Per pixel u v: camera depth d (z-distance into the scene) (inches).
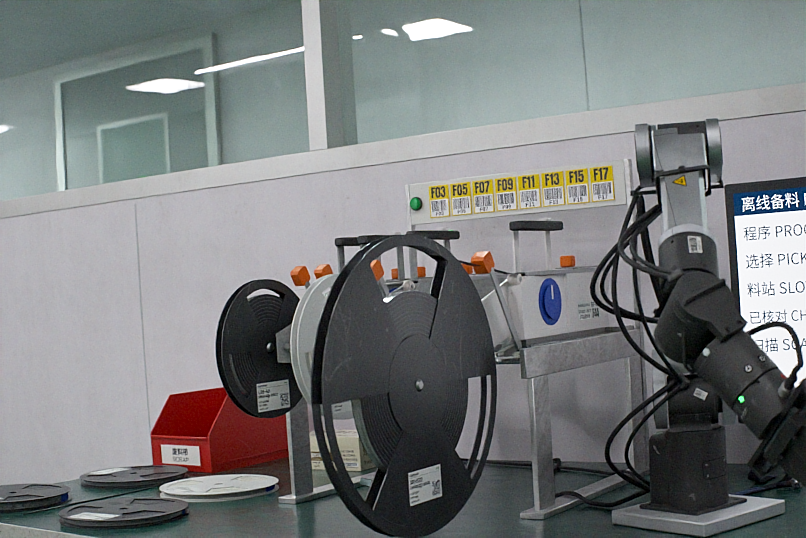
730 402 41.71
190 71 191.27
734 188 59.20
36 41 191.55
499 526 54.95
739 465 66.05
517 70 158.44
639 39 148.41
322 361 47.01
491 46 160.62
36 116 215.17
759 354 41.64
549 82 155.79
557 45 154.99
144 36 195.46
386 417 49.38
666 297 43.68
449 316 53.64
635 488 61.92
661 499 53.00
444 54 164.87
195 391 84.03
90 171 205.41
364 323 48.48
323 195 84.50
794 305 57.49
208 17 185.78
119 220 96.53
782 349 57.87
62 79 209.03
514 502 60.74
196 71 190.51
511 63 158.94
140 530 58.55
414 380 51.09
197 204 91.46
